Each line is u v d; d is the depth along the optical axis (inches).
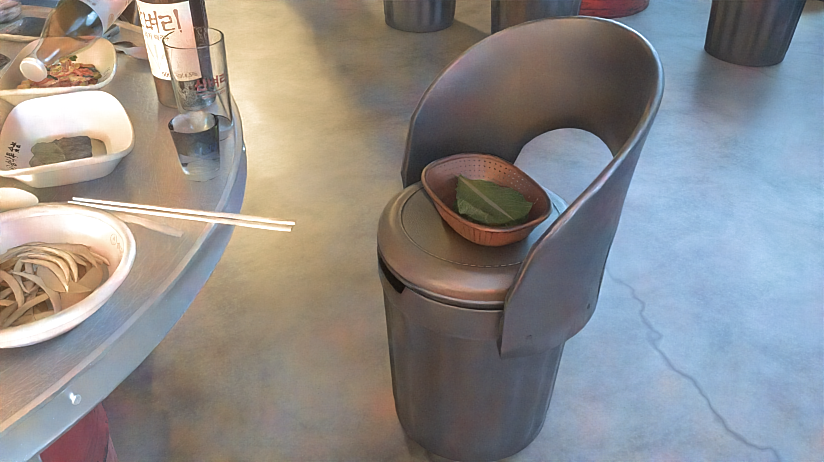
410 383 49.69
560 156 86.76
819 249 72.12
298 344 61.29
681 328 62.97
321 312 64.51
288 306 65.14
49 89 32.36
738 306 65.28
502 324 41.82
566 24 46.23
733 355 60.38
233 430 54.05
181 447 52.81
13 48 40.85
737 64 108.53
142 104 35.22
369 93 100.58
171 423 54.56
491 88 50.07
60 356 21.67
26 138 30.94
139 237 26.49
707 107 97.35
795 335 62.31
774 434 53.87
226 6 129.10
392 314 47.47
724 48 108.81
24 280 23.35
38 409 19.98
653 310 64.82
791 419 55.00
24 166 29.50
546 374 49.02
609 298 66.12
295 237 73.52
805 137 90.70
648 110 37.88
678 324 63.37
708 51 111.77
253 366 59.25
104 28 36.59
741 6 103.99
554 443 53.17
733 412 55.53
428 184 45.78
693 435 53.78
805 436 53.73
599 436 53.69
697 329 62.87
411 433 53.01
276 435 53.69
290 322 63.46
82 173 28.26
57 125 31.66
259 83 103.13
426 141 51.15
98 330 22.57
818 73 106.37
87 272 23.62
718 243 72.88
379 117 94.78
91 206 27.03
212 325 63.13
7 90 32.21
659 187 81.27
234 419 54.88
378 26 121.33
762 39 105.47
